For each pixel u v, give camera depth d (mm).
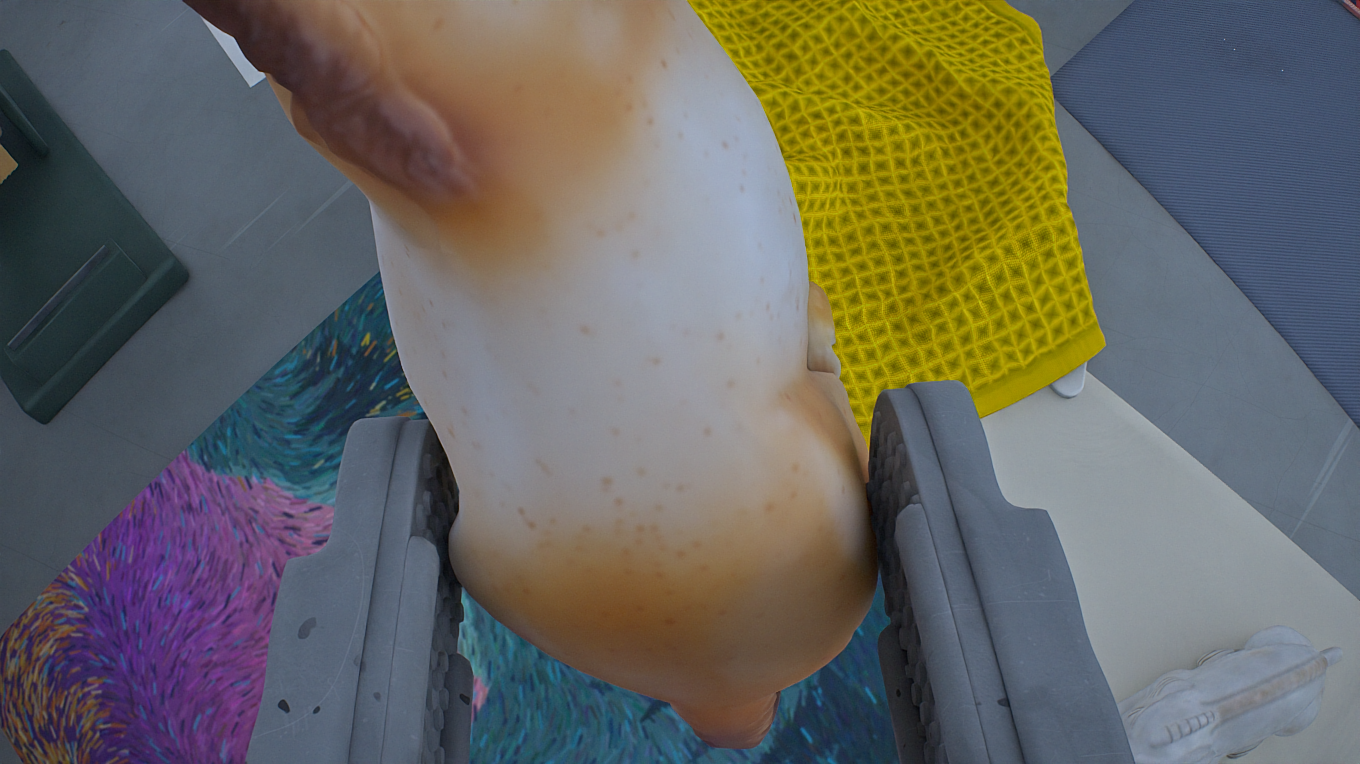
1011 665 105
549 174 104
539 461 119
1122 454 438
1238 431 439
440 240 107
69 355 440
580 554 122
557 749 403
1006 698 103
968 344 450
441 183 100
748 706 153
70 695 410
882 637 138
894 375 449
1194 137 490
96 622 421
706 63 118
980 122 484
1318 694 378
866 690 407
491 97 97
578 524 120
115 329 453
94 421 455
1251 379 447
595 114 104
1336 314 457
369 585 116
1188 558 421
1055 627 109
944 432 131
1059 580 113
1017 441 441
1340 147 488
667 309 113
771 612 129
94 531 437
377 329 464
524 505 122
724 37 500
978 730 101
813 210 462
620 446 117
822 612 135
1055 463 437
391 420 137
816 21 499
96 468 447
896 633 137
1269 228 472
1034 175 457
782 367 124
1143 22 515
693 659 133
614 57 104
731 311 117
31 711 407
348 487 128
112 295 441
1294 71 505
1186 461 436
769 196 122
